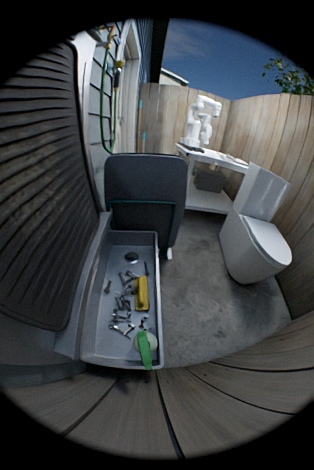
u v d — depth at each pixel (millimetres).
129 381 271
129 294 583
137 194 617
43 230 187
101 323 462
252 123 934
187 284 870
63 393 81
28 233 145
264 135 837
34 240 164
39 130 108
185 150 936
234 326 650
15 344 67
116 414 73
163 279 884
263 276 648
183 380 272
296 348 159
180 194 630
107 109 449
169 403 130
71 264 294
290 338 278
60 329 187
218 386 178
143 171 524
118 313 509
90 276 334
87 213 396
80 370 261
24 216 133
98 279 538
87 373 261
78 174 306
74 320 238
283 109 416
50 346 159
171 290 830
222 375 248
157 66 1347
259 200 751
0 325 56
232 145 1485
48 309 176
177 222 787
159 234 867
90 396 115
